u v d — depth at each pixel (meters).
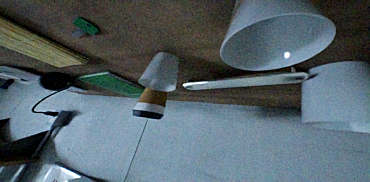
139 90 0.365
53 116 0.630
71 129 0.615
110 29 0.142
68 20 0.138
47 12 0.131
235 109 0.396
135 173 0.404
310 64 0.147
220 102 0.395
